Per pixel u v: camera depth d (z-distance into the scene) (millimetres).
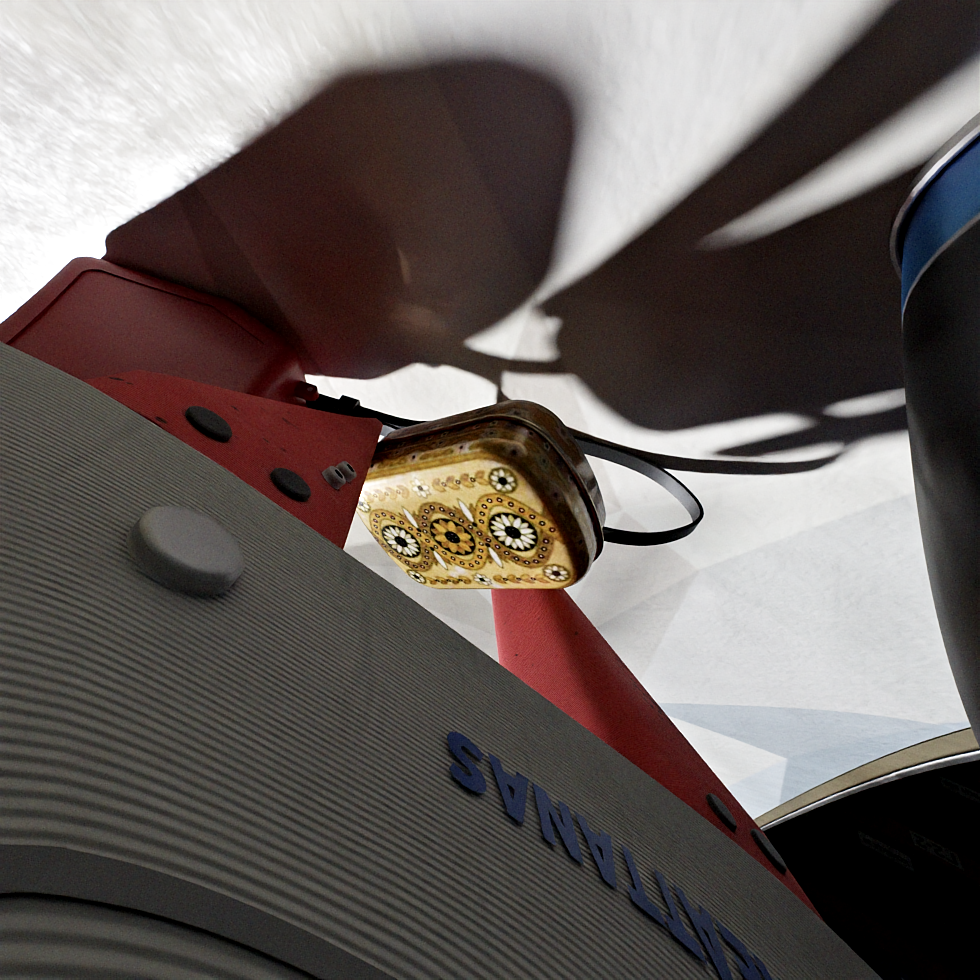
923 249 77
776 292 105
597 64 89
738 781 330
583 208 105
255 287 152
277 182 124
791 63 84
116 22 116
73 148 140
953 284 68
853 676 199
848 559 154
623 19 85
